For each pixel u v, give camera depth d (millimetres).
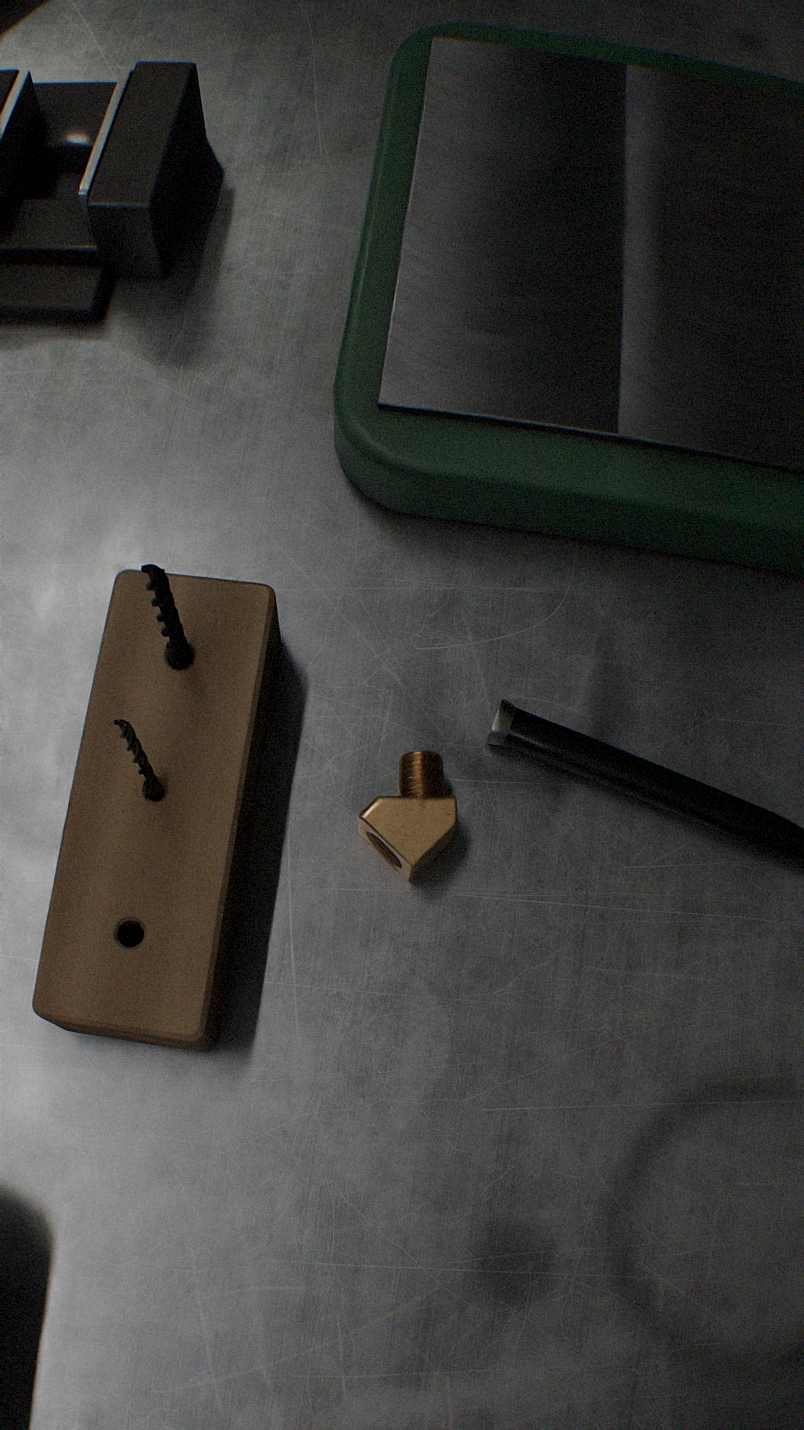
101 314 423
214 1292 349
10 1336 347
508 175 393
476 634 392
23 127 416
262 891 375
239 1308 348
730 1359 341
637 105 401
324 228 430
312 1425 340
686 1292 346
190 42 457
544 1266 349
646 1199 352
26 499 406
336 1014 366
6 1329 347
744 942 368
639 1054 362
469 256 384
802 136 398
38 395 416
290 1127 359
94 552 401
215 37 458
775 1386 338
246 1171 357
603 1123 357
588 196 390
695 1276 347
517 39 415
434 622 393
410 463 372
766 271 382
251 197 434
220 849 343
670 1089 359
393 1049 364
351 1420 340
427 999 367
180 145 407
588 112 400
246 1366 344
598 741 373
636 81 404
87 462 409
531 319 378
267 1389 342
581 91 403
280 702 388
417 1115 359
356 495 404
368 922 372
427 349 375
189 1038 332
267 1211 354
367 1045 364
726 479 368
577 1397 340
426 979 368
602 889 373
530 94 402
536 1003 366
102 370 417
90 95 440
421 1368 343
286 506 403
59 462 409
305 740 385
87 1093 362
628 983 366
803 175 394
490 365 374
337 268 425
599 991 366
